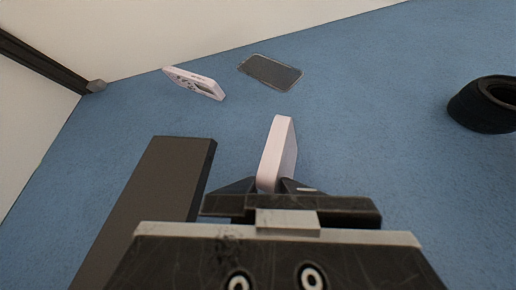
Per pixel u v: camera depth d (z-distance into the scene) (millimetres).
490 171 213
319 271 55
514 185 200
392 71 346
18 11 326
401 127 268
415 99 296
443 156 232
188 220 215
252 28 470
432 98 292
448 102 282
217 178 263
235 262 57
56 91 417
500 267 163
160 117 369
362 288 51
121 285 53
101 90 475
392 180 224
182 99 395
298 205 72
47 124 376
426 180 218
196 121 345
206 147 274
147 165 271
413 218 196
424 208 200
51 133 377
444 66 332
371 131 271
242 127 317
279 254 59
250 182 121
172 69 375
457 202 199
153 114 379
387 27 448
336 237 64
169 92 420
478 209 192
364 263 56
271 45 483
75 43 393
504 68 307
